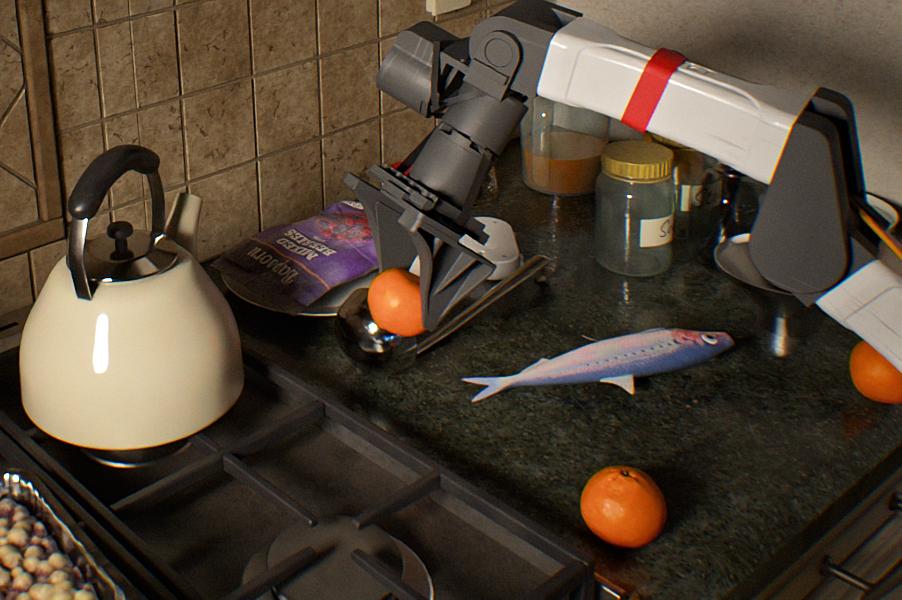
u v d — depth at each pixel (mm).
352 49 1422
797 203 806
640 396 1034
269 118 1361
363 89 1445
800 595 978
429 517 910
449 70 987
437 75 970
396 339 1046
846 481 923
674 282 1227
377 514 852
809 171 796
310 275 1202
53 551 793
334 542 852
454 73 985
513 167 1555
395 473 962
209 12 1277
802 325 1106
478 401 1042
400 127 1499
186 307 963
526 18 918
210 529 913
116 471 992
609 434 984
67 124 1194
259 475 902
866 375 980
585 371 1045
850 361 1002
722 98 840
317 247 1240
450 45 985
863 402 1004
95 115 1213
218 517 926
